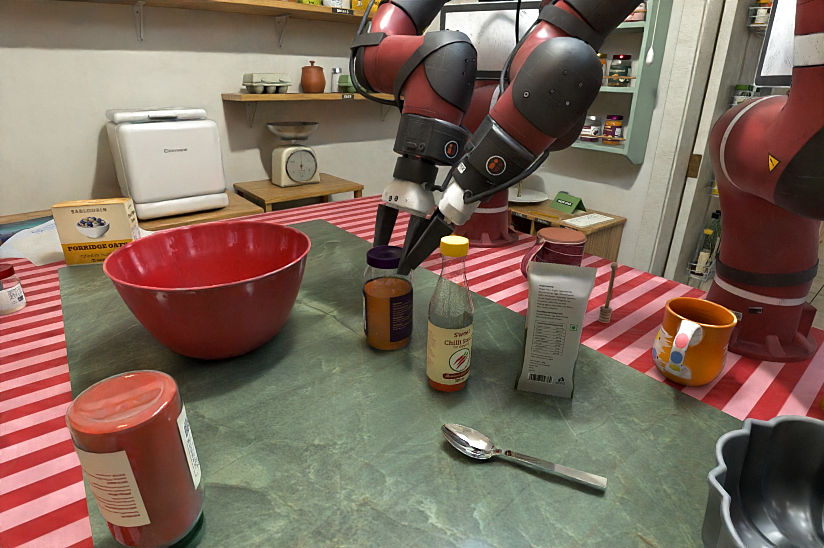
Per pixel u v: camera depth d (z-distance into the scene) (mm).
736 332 705
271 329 645
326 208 1454
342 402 572
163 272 719
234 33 1607
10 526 390
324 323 759
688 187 1709
